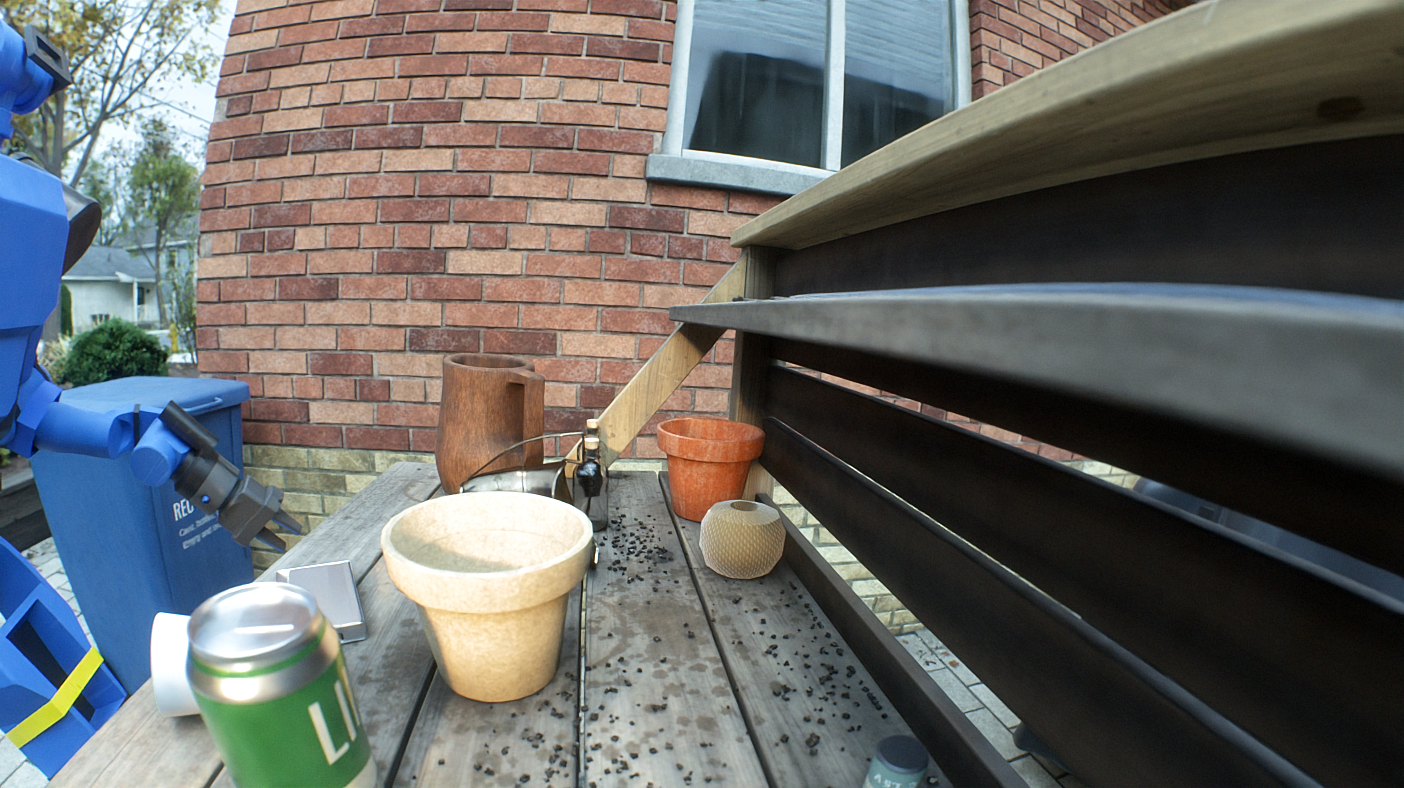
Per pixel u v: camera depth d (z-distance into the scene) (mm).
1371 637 80
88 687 317
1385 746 63
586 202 1403
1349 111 84
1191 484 164
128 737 162
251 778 129
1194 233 159
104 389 872
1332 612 96
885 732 280
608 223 1426
